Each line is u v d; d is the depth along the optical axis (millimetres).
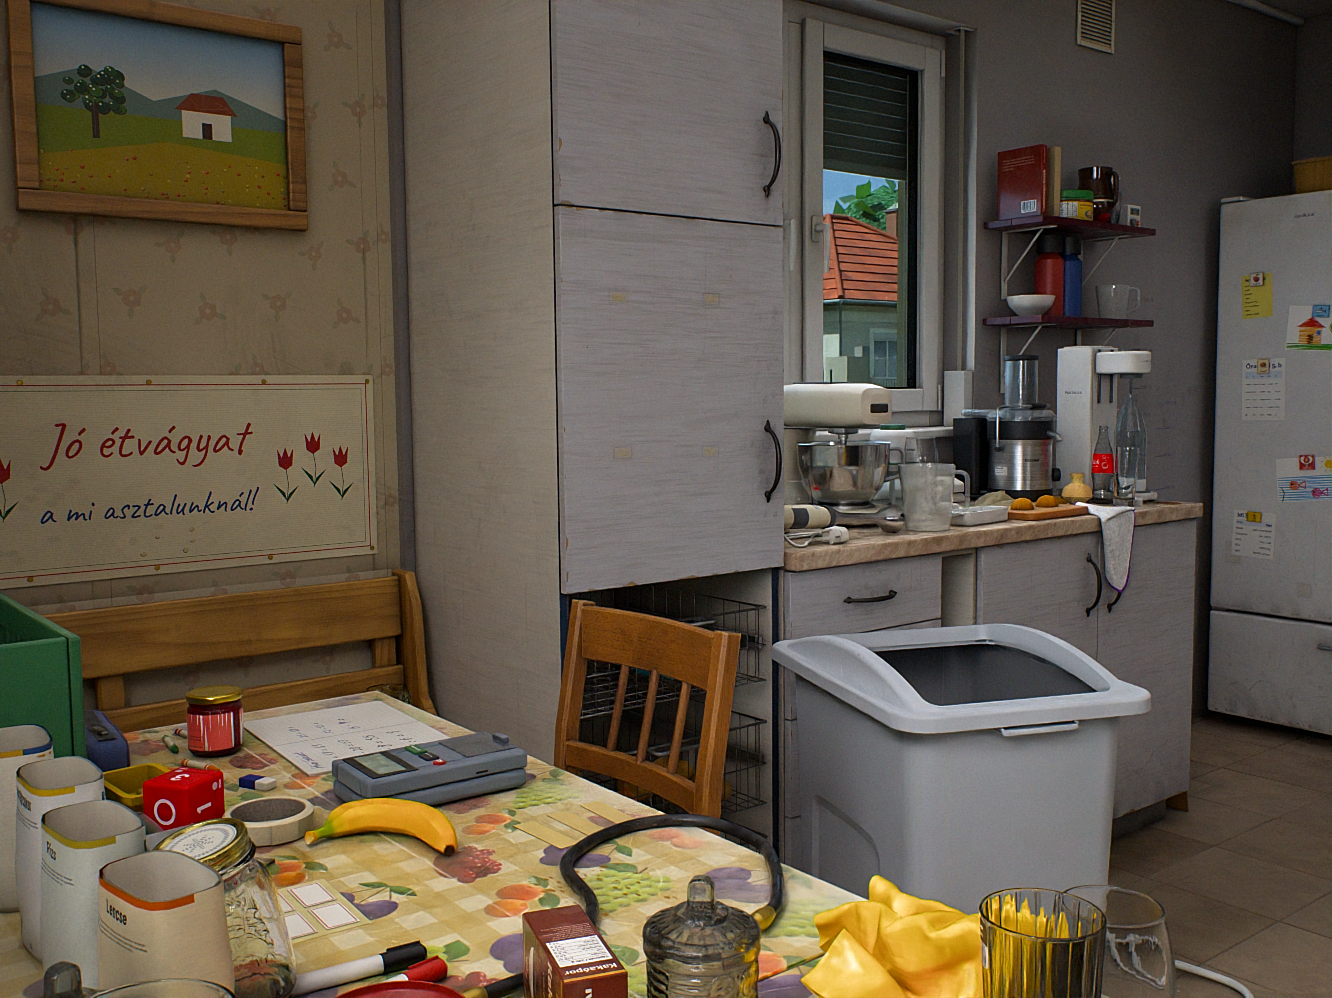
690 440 2277
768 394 2389
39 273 2110
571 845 1282
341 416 2455
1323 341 4083
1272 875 3089
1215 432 4394
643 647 1902
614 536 2184
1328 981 2538
